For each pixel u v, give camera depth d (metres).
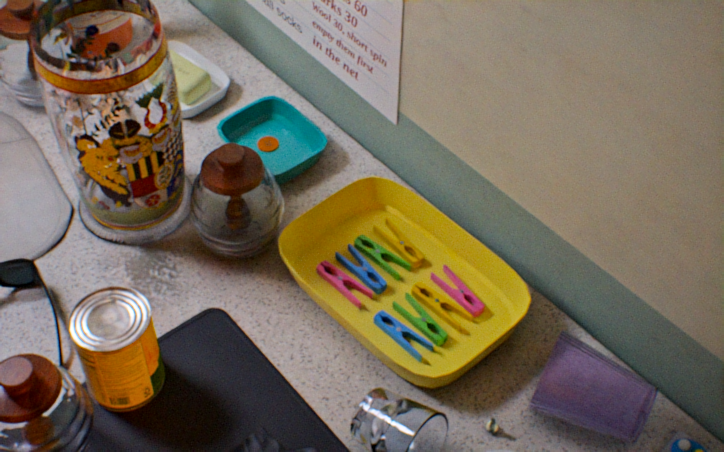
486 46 1.093
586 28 0.970
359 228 1.268
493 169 1.191
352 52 1.298
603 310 1.161
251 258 1.242
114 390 1.083
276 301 1.202
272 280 1.221
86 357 1.051
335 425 1.100
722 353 1.047
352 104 1.362
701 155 0.938
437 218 1.239
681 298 1.053
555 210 1.139
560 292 1.207
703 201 0.964
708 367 1.073
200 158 1.347
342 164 1.338
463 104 1.174
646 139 0.980
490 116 1.146
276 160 1.337
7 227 1.271
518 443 1.086
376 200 1.285
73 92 1.090
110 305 1.073
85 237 1.265
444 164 1.263
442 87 1.189
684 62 0.902
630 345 1.155
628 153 1.008
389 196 1.277
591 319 1.187
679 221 1.001
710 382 1.083
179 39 1.494
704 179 0.950
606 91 0.990
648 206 1.023
